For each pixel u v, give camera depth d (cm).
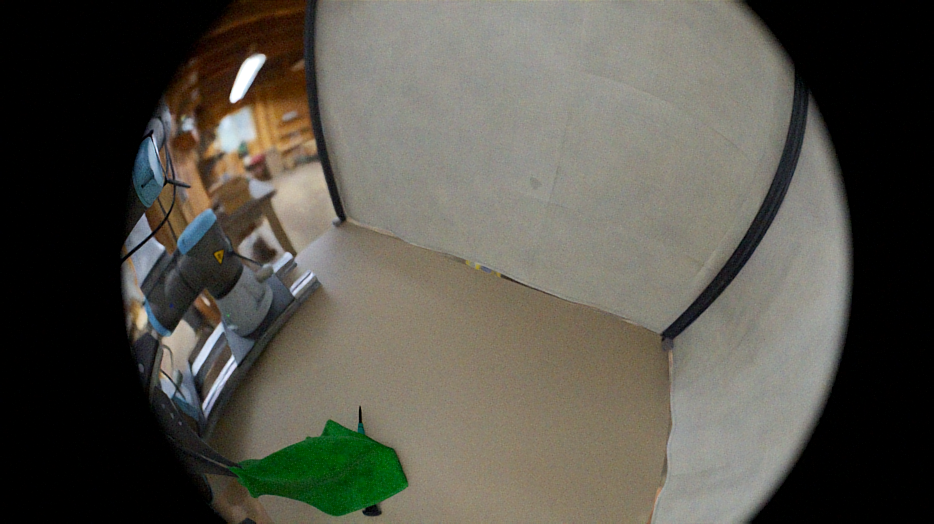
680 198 19.5
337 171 42.9
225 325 20.5
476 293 38.0
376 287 37.0
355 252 43.2
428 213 39.2
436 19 16.0
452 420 22.9
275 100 265.5
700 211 18.8
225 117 155.3
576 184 25.0
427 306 35.2
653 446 18.2
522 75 19.0
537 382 27.2
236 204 72.1
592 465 18.1
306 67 22.0
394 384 25.3
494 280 40.4
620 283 31.6
